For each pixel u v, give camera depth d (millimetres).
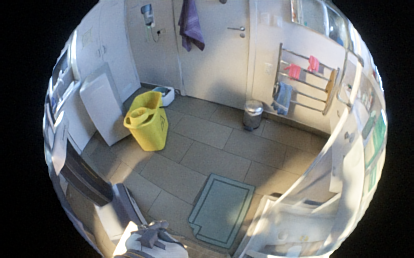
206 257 521
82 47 917
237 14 1072
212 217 1093
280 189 1217
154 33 1546
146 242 118
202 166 1426
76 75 1189
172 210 1137
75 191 1046
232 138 1627
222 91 1830
